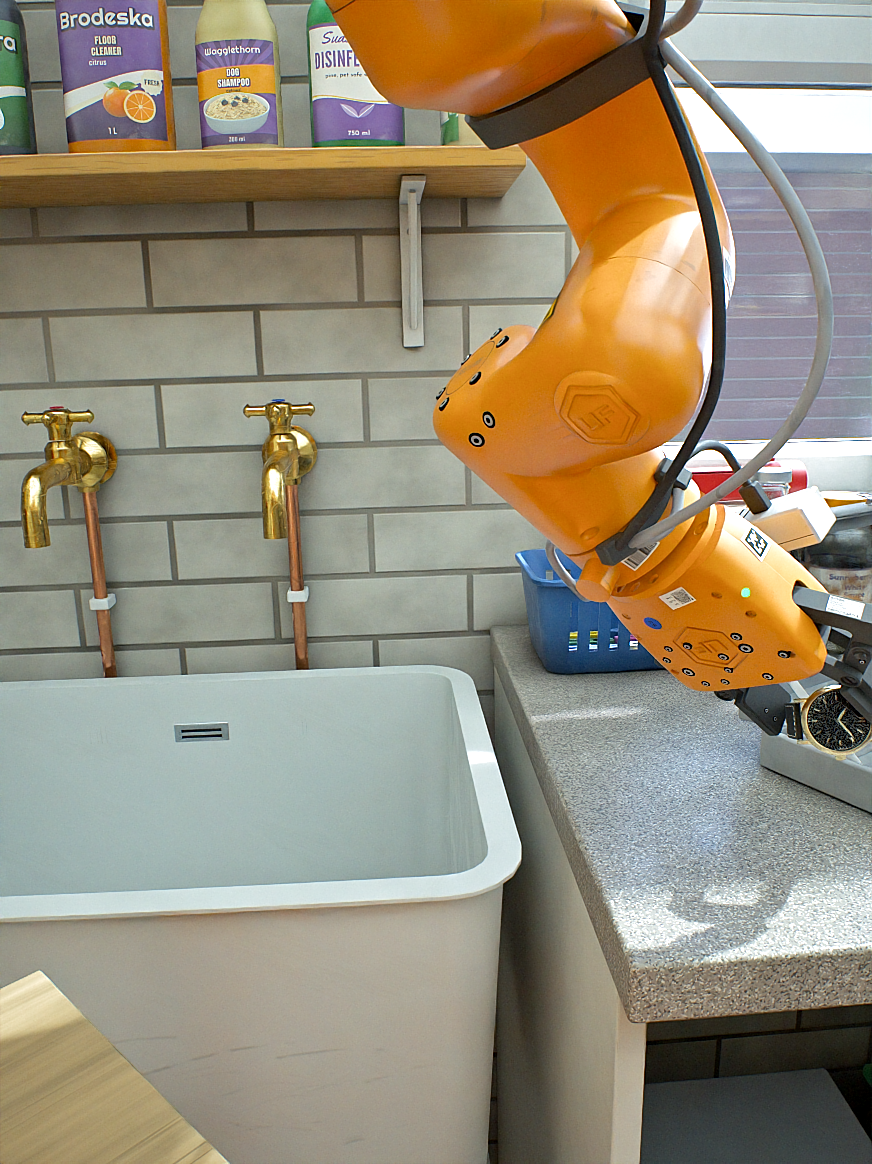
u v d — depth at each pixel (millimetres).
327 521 1017
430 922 595
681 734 739
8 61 795
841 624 466
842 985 470
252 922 587
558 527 456
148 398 973
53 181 793
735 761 687
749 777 660
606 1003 526
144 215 928
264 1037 614
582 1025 599
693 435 389
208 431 985
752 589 456
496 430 419
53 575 1012
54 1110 376
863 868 538
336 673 995
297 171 789
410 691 998
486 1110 676
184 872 1023
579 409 371
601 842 577
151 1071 616
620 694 831
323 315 964
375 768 1013
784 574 468
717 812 611
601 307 357
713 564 452
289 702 992
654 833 587
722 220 411
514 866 608
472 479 1017
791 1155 903
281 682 987
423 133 927
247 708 990
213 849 1019
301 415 988
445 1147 654
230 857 1023
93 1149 356
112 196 874
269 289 954
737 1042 1227
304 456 960
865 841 568
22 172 766
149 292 947
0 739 979
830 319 337
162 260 940
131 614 1028
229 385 975
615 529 448
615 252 383
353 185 860
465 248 957
